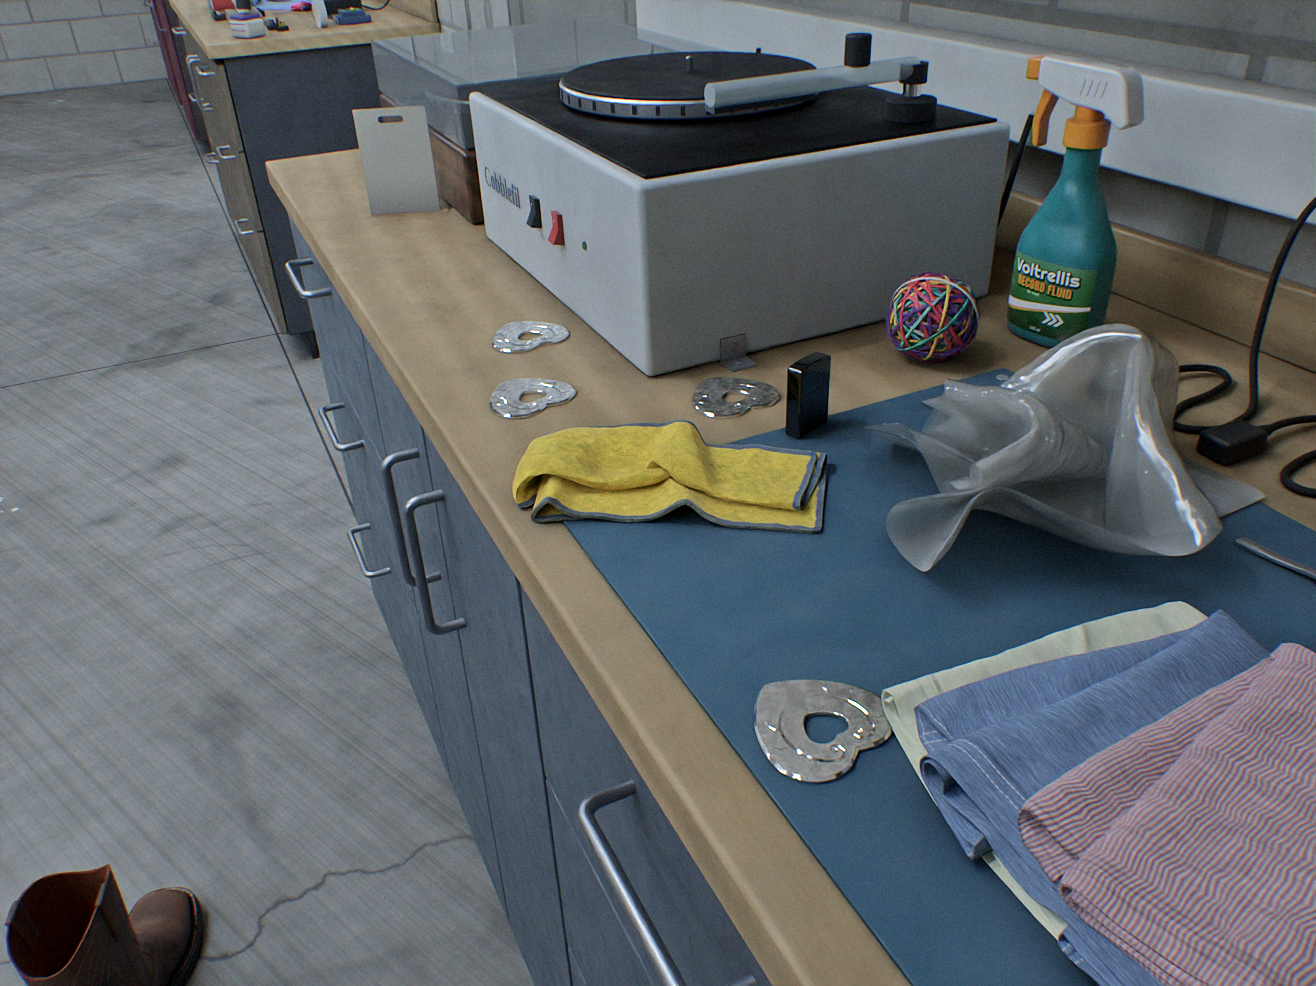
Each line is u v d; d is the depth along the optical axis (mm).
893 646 551
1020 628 560
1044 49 972
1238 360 842
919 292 821
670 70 1035
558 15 4142
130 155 5585
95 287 3784
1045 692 492
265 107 2779
